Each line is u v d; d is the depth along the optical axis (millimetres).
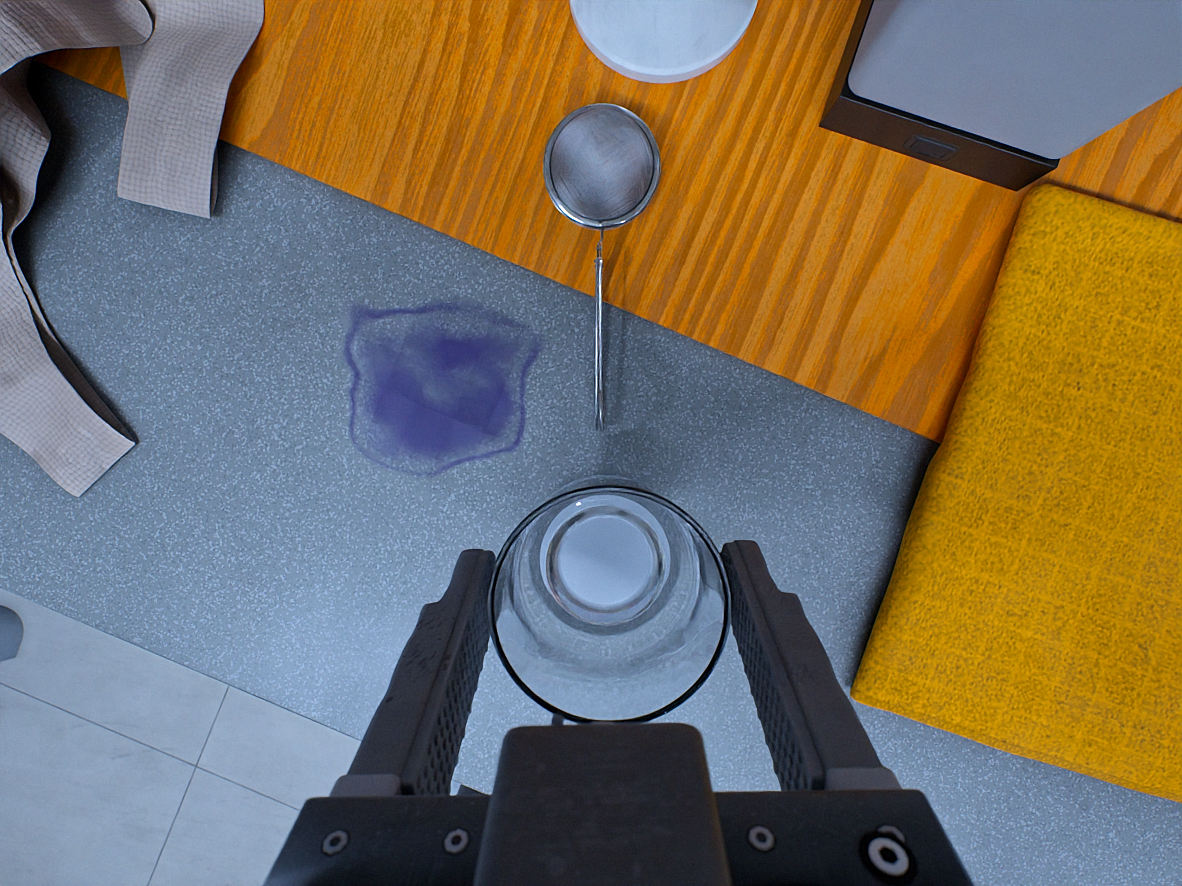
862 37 249
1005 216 283
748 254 285
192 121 275
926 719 281
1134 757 278
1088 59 200
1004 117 237
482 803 105
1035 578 275
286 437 295
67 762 1231
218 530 297
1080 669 278
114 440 290
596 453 293
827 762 120
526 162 285
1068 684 278
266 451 295
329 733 1220
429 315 292
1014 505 273
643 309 287
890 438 290
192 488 297
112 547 298
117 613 299
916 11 203
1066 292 266
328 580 297
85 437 289
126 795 1231
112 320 295
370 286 292
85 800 1233
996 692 279
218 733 1224
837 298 285
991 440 270
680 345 291
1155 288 265
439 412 293
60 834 1236
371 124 286
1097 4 180
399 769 124
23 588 300
